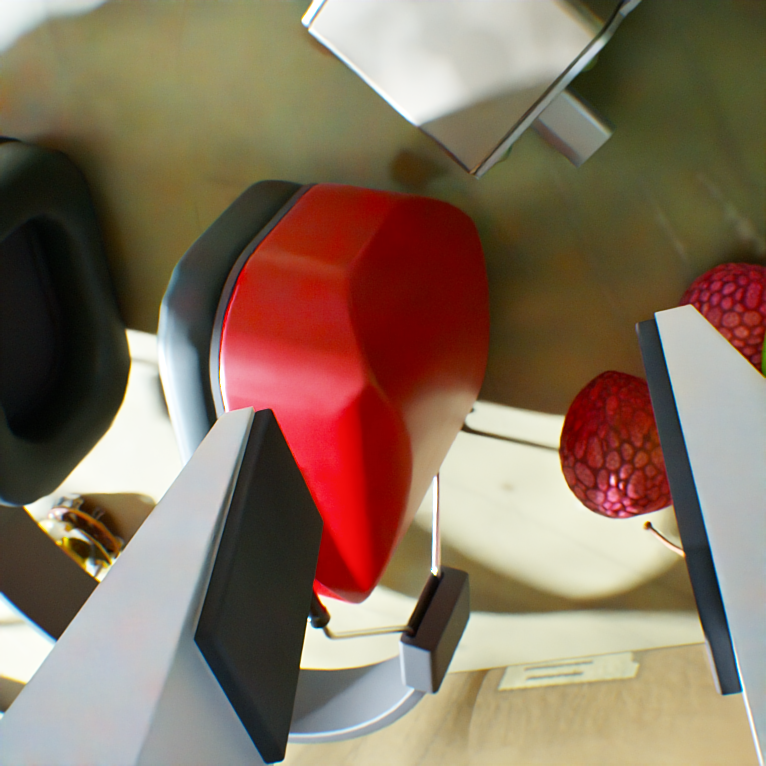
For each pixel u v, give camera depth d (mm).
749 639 74
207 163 315
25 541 400
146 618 96
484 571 373
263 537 110
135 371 380
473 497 354
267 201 271
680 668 349
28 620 392
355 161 296
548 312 301
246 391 247
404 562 386
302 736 369
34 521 404
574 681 371
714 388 98
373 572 269
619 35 250
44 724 90
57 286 338
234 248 256
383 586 398
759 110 248
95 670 93
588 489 257
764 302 249
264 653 104
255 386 246
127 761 83
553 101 246
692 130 256
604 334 298
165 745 87
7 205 292
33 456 323
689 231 271
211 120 306
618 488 253
